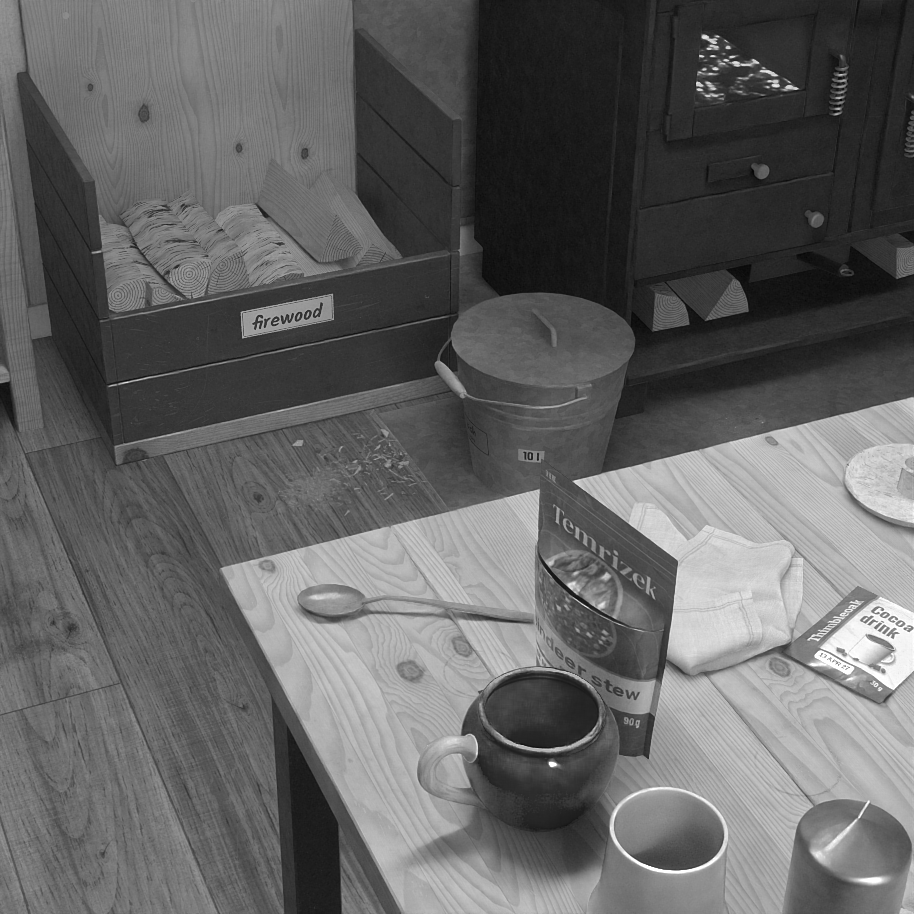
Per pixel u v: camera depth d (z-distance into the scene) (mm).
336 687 1365
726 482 1603
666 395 3113
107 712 2419
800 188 2894
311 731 1324
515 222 3216
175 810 2268
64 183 2773
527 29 2992
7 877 2171
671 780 1286
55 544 2733
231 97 3132
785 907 1095
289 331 2910
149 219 3062
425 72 3259
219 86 3112
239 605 1448
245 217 3096
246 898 2148
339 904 1665
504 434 2759
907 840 1060
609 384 2727
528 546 1519
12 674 2481
